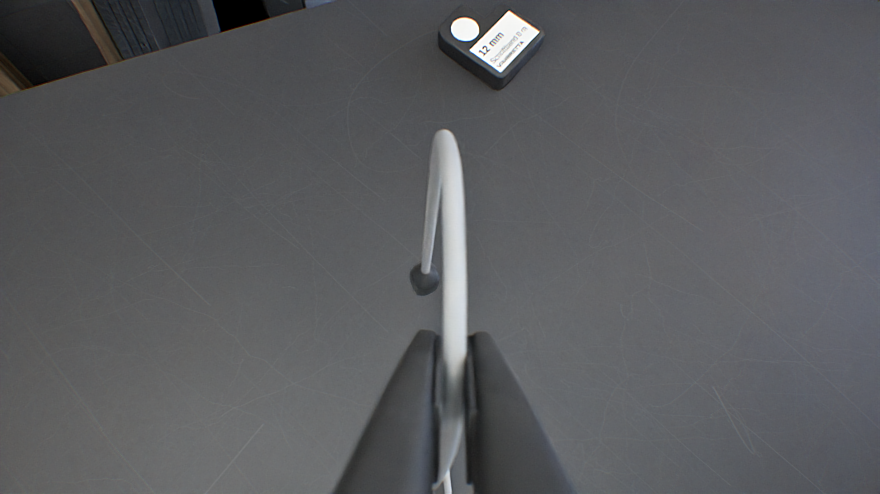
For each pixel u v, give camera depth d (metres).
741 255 0.396
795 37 0.461
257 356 0.359
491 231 0.393
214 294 0.370
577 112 0.428
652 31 0.456
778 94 0.442
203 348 0.359
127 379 0.351
